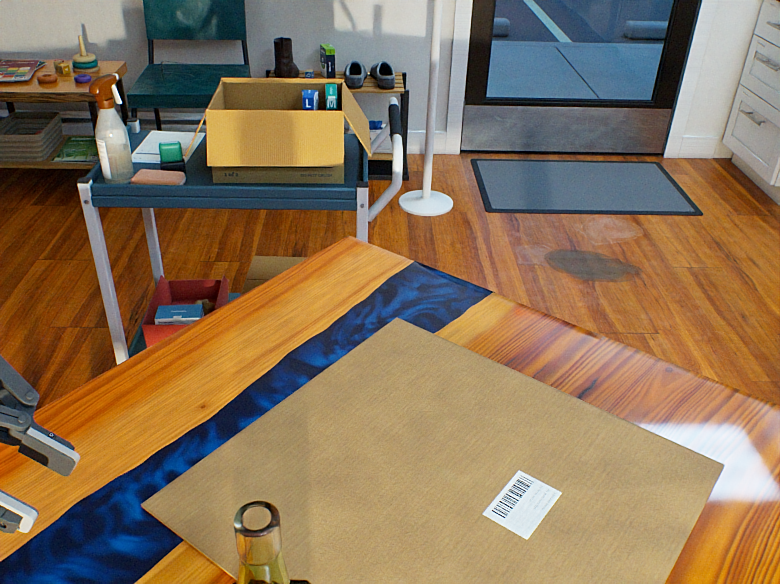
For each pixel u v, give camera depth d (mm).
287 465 774
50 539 693
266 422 829
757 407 879
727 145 3472
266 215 2956
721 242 2861
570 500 744
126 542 692
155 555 681
